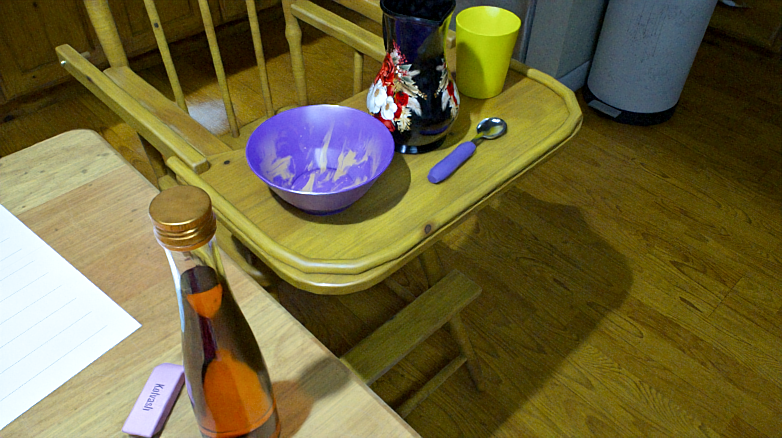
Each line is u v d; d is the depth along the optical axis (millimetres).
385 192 617
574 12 1891
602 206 1729
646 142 1947
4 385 457
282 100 2096
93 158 652
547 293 1501
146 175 1804
